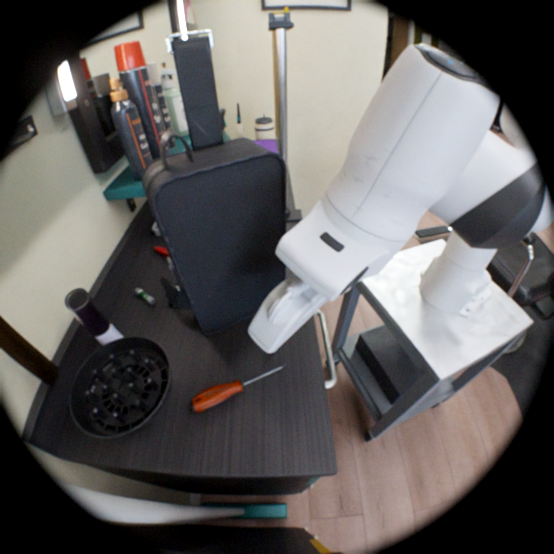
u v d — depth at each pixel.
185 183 0.253
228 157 0.271
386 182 0.172
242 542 0.389
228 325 0.431
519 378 1.082
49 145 0.335
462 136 0.139
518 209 0.179
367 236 0.200
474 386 1.105
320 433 0.312
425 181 0.162
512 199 0.180
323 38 1.189
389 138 0.157
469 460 0.884
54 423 0.304
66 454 0.294
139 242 0.584
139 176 0.480
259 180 0.293
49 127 0.330
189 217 0.276
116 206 0.525
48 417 0.295
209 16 1.106
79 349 0.375
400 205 0.181
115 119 0.405
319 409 0.333
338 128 1.527
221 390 0.334
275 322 0.235
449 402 1.069
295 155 1.650
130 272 0.541
